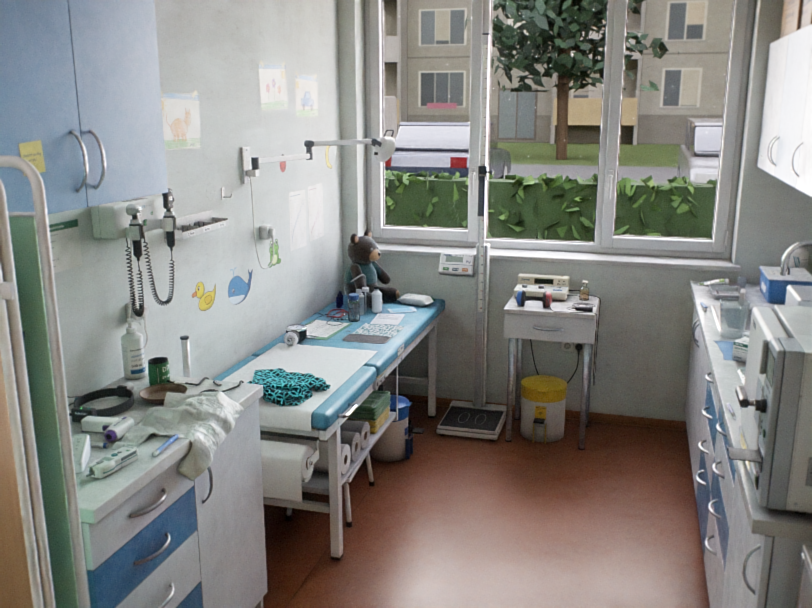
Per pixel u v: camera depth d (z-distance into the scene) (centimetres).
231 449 254.6
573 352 464.5
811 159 283.9
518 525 353.6
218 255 342.4
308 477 300.9
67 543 170.6
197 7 313.8
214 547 248.0
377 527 352.0
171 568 224.6
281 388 311.7
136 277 286.8
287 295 413.9
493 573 317.5
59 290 248.7
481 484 391.7
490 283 468.3
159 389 261.5
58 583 173.4
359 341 387.1
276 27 381.4
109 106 218.4
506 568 320.9
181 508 227.7
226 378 335.2
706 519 307.9
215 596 250.7
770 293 383.5
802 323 199.1
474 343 466.4
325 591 305.9
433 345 463.3
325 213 457.1
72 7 201.9
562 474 402.2
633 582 311.5
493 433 439.4
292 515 362.3
